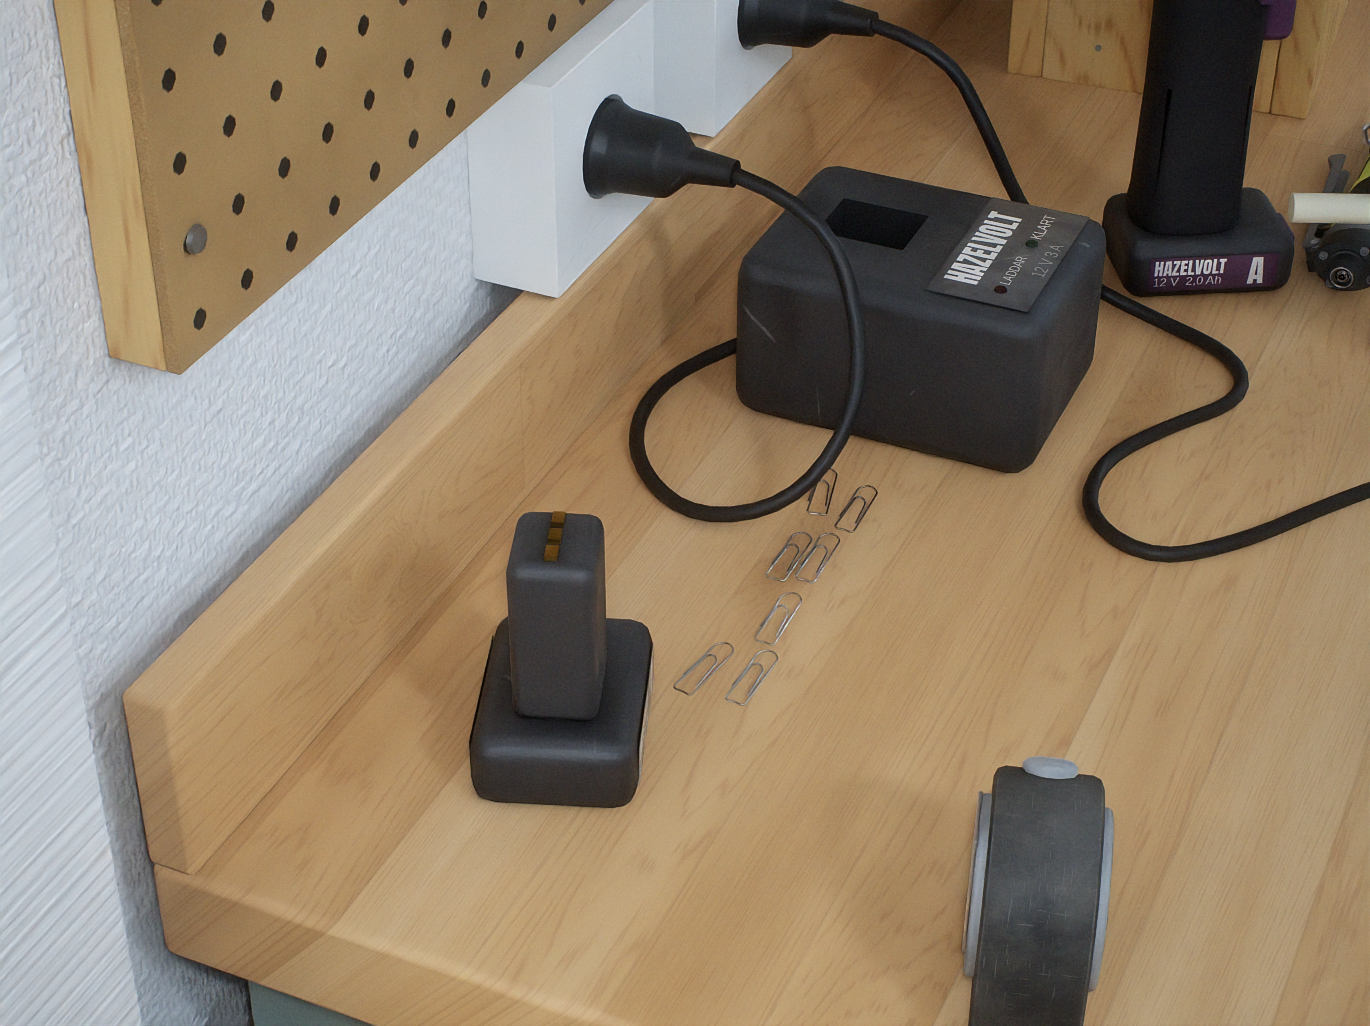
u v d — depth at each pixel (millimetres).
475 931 745
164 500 761
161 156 667
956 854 773
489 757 776
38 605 605
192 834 755
